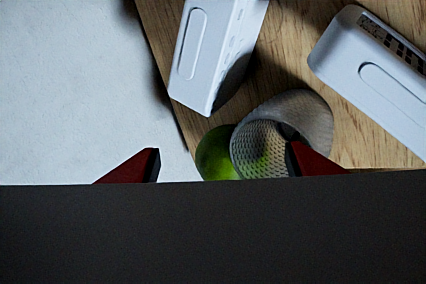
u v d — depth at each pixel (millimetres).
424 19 263
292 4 312
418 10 262
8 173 289
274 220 56
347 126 344
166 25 386
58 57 334
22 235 54
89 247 52
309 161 108
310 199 60
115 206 61
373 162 349
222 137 356
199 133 441
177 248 51
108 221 57
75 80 351
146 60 435
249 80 372
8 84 291
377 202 58
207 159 357
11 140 293
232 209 59
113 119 391
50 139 326
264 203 60
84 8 359
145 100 433
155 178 118
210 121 424
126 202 62
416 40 274
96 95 373
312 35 317
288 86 355
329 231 52
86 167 360
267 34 338
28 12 305
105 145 381
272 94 368
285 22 323
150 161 118
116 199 62
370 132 335
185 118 440
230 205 60
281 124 357
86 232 55
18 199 63
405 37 278
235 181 66
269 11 325
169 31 389
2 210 60
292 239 51
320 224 54
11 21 291
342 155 362
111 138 388
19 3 297
